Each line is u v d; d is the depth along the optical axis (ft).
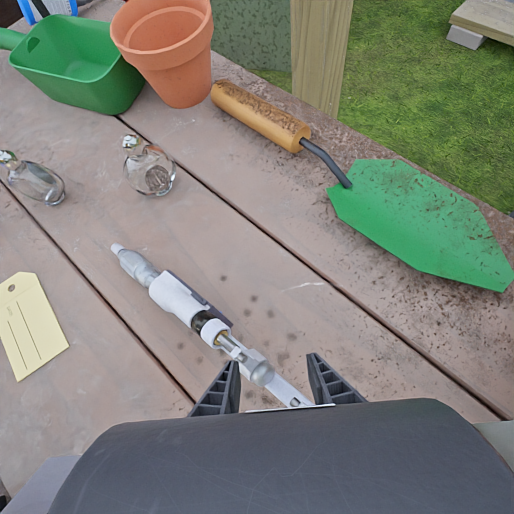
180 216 1.027
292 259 0.923
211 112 1.174
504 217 0.884
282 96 1.158
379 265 0.883
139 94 1.259
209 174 1.072
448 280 0.844
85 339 0.916
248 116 1.032
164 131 1.170
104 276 0.983
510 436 0.219
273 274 0.914
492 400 0.733
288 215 0.977
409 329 0.809
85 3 1.477
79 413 0.843
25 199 1.138
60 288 0.988
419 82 4.695
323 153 0.942
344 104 4.726
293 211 0.980
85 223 1.065
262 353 0.838
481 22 4.531
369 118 4.573
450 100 4.505
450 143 4.250
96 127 1.224
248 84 1.202
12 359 0.915
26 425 0.849
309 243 0.934
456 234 0.846
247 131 1.119
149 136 1.171
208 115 1.171
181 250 0.981
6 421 0.860
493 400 0.733
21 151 1.229
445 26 5.038
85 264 1.007
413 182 0.904
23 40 1.186
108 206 1.079
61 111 1.283
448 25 5.037
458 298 0.822
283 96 1.157
